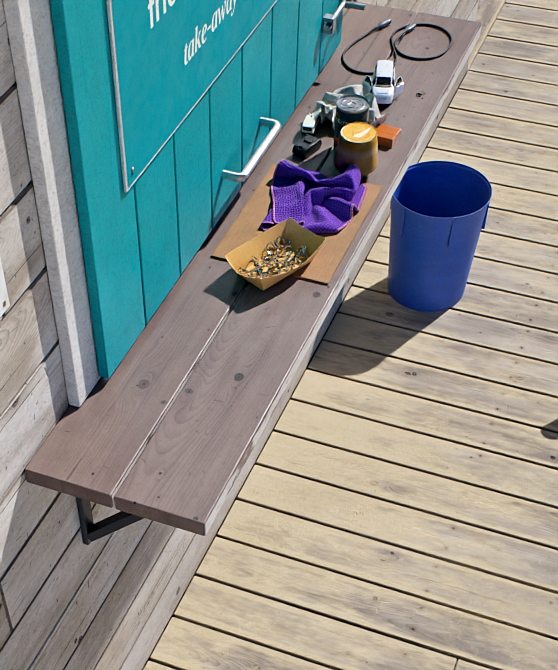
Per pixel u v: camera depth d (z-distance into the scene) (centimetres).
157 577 269.0
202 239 218.6
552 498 312.5
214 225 222.5
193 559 293.3
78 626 229.7
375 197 229.9
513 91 445.7
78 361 187.2
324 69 262.5
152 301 203.9
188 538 283.5
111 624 248.2
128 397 194.9
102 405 193.7
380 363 348.8
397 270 357.8
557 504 311.0
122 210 181.1
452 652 280.9
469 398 338.2
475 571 296.9
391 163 238.1
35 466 184.9
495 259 380.1
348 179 227.8
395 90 251.7
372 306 366.1
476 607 289.6
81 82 157.1
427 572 297.0
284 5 223.9
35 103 151.7
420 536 304.8
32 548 197.2
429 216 334.7
